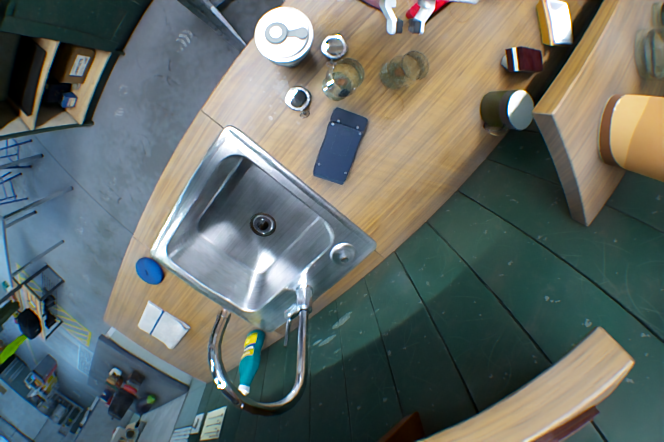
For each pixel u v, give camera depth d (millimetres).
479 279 318
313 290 606
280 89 439
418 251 489
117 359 923
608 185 172
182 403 918
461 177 492
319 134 470
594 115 144
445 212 491
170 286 637
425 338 329
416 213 528
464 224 420
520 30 352
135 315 711
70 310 2208
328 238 590
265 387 558
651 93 116
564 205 244
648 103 84
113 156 1422
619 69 118
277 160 491
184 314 682
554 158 191
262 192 699
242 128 468
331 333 533
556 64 367
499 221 348
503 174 396
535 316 204
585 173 169
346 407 337
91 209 1591
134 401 1202
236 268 766
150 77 1230
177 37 1145
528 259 260
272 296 632
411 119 451
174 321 689
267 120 462
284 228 741
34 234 1756
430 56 401
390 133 464
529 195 315
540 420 59
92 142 1381
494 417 80
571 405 51
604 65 122
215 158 489
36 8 451
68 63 881
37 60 686
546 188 289
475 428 84
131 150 1406
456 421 192
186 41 1157
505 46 373
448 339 294
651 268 95
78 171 1467
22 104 764
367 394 329
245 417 508
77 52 890
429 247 468
